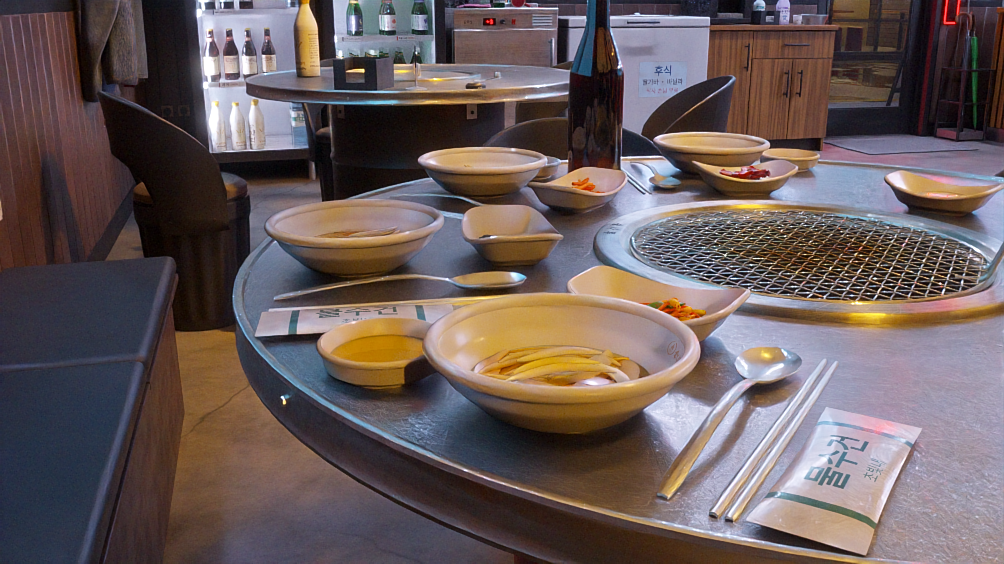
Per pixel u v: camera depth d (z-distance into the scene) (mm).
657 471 480
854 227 1022
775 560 403
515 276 797
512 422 512
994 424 529
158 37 5007
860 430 505
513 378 532
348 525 1687
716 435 519
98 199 3374
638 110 5244
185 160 2470
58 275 1755
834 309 707
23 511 936
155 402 1556
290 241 780
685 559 421
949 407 552
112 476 1024
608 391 472
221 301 2679
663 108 3161
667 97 5268
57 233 2665
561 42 5112
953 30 6331
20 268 1802
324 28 4642
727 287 770
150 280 1722
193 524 1688
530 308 619
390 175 2786
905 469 479
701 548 416
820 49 5624
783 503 433
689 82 5277
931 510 440
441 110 2737
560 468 484
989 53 6465
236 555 1593
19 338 1424
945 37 6334
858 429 506
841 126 6439
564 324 618
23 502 953
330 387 585
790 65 5601
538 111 3813
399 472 508
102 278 1735
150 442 1457
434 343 535
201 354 2506
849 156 5666
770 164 1206
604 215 1050
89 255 3124
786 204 1071
